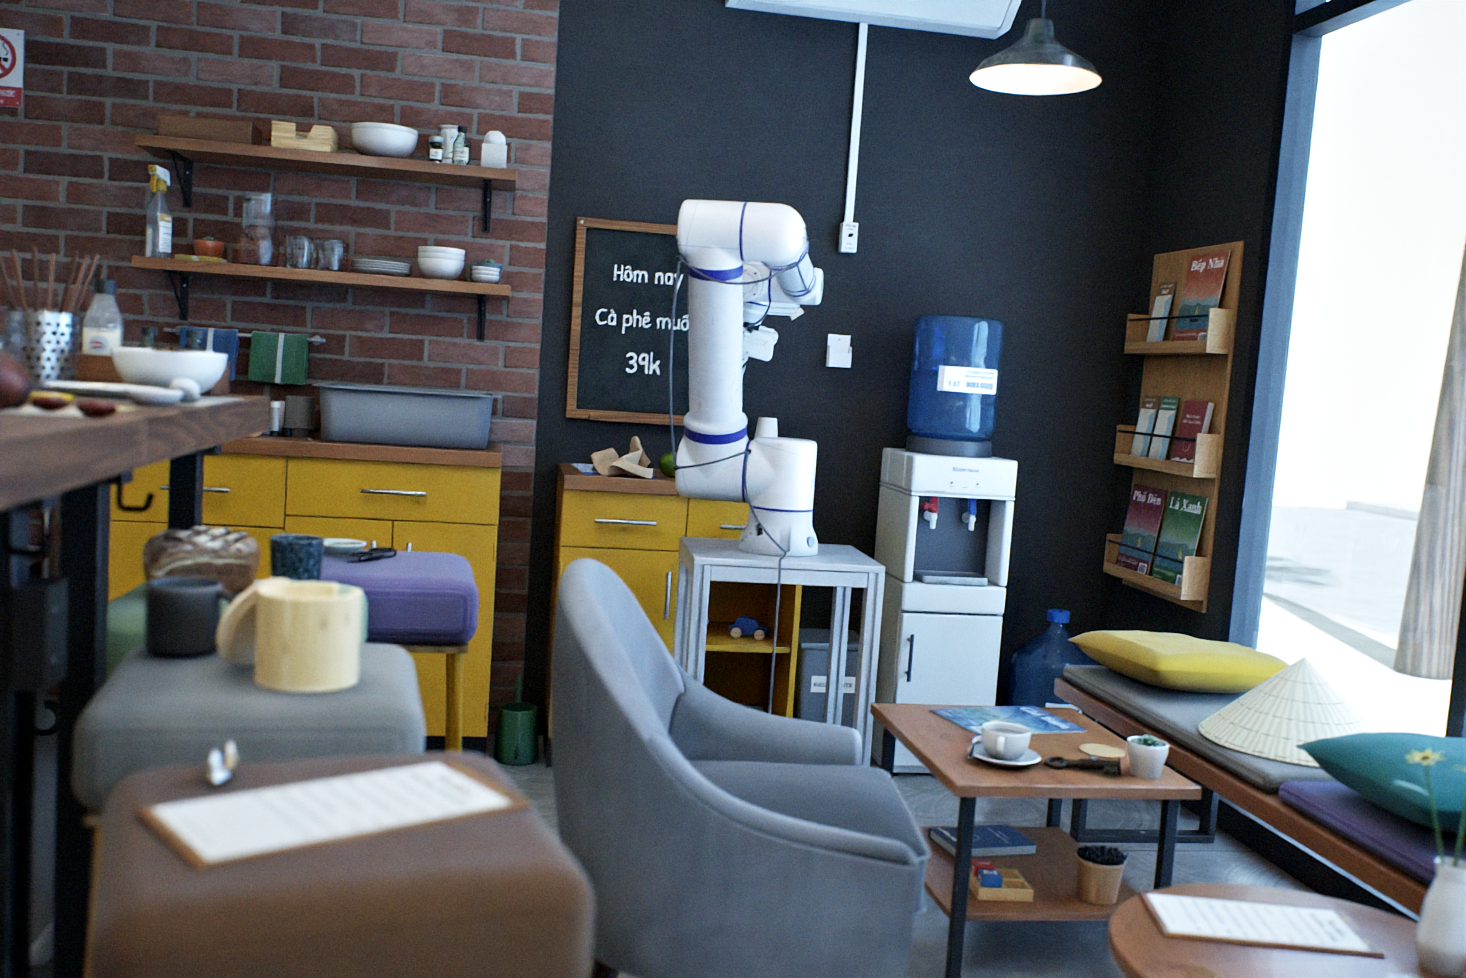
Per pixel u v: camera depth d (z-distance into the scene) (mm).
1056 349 4258
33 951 1950
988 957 2710
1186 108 4024
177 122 3529
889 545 3999
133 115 3719
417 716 1553
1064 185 4205
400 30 3816
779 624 3989
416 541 3578
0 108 3658
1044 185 4194
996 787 2487
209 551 2057
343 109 3811
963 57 4106
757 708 3969
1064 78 2740
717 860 1865
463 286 3678
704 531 3713
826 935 1891
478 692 3650
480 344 3948
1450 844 2226
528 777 3674
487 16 3853
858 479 4191
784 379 4116
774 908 1880
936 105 4107
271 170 3799
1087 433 4307
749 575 3137
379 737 1521
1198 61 3967
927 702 3894
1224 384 3709
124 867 1023
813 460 3274
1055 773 2588
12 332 2177
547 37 3891
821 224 4084
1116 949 1784
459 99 3863
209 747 1470
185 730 1464
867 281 4128
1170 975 1708
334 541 2634
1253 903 1964
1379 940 1870
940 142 4122
